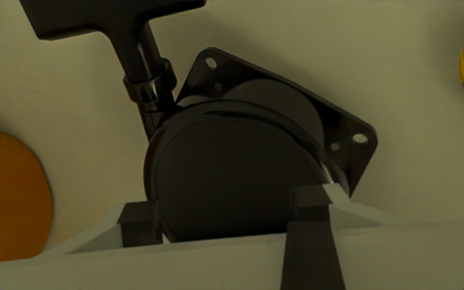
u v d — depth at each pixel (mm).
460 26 203
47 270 94
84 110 278
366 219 119
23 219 258
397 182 214
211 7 245
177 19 253
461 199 205
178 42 253
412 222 114
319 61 225
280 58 232
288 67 231
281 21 231
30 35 291
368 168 219
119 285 86
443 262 83
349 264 85
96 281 88
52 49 285
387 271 82
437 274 80
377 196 218
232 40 241
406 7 210
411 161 212
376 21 215
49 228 283
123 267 91
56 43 284
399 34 211
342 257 87
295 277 69
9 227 246
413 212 212
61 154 285
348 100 221
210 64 246
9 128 300
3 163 263
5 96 300
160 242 145
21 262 99
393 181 215
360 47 218
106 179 274
